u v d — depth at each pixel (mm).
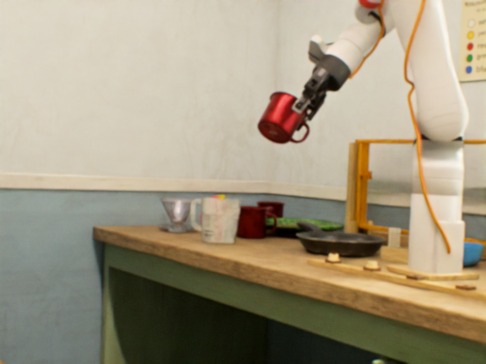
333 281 1206
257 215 1820
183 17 2106
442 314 1012
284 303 1346
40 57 1852
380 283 1209
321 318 1263
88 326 1970
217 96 2193
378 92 1960
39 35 1847
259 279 1353
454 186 1293
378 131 1956
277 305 1363
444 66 1276
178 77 2106
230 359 2229
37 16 1842
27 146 1842
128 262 1857
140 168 2044
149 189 2058
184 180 2128
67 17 1891
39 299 1881
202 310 2156
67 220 1918
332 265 1350
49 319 1901
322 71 1474
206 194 2186
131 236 1773
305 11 2214
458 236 1301
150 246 1694
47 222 1884
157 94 2066
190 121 2138
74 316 1943
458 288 1127
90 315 1972
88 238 1957
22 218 1843
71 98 1908
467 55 1722
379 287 1167
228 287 1494
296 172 2229
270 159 2331
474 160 1706
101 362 1981
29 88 1838
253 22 2262
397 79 1906
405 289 1160
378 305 1109
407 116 1875
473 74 1707
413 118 1309
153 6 2044
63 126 1898
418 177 1313
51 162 1883
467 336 977
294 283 1271
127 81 2006
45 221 1881
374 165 1965
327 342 2097
